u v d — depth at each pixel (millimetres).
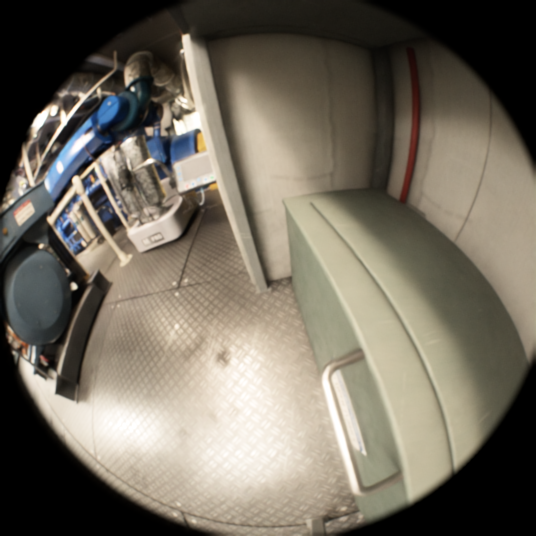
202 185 709
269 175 320
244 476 136
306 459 169
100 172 851
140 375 331
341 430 59
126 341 424
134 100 579
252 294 542
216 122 194
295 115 233
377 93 177
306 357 367
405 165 250
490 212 83
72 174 646
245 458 179
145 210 943
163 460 128
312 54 127
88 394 195
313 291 243
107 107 402
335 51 114
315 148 289
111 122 560
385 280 130
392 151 268
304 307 365
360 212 223
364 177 351
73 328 322
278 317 466
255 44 104
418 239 162
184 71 201
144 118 875
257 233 422
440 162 156
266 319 466
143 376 330
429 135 148
